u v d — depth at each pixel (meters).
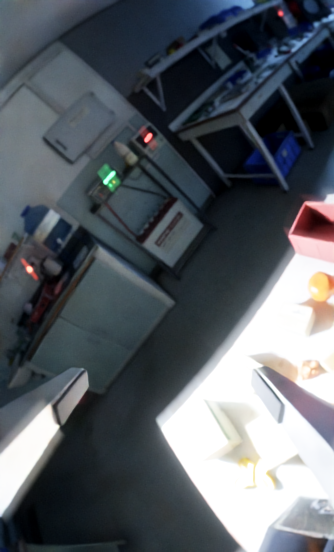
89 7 1.062
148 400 1.491
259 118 2.407
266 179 1.901
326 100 1.665
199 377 1.345
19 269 1.684
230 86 1.602
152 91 1.772
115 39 1.427
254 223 1.800
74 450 1.628
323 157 1.614
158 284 2.261
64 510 1.164
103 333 1.651
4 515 1.116
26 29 0.783
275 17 1.808
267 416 0.306
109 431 1.529
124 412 1.562
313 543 0.084
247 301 1.440
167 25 1.559
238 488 0.271
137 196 2.032
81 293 1.487
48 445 1.935
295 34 1.692
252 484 0.263
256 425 0.307
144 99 1.768
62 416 0.062
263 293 1.387
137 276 1.678
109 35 1.386
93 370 1.695
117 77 1.586
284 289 0.480
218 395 0.438
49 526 1.071
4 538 0.786
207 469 0.340
